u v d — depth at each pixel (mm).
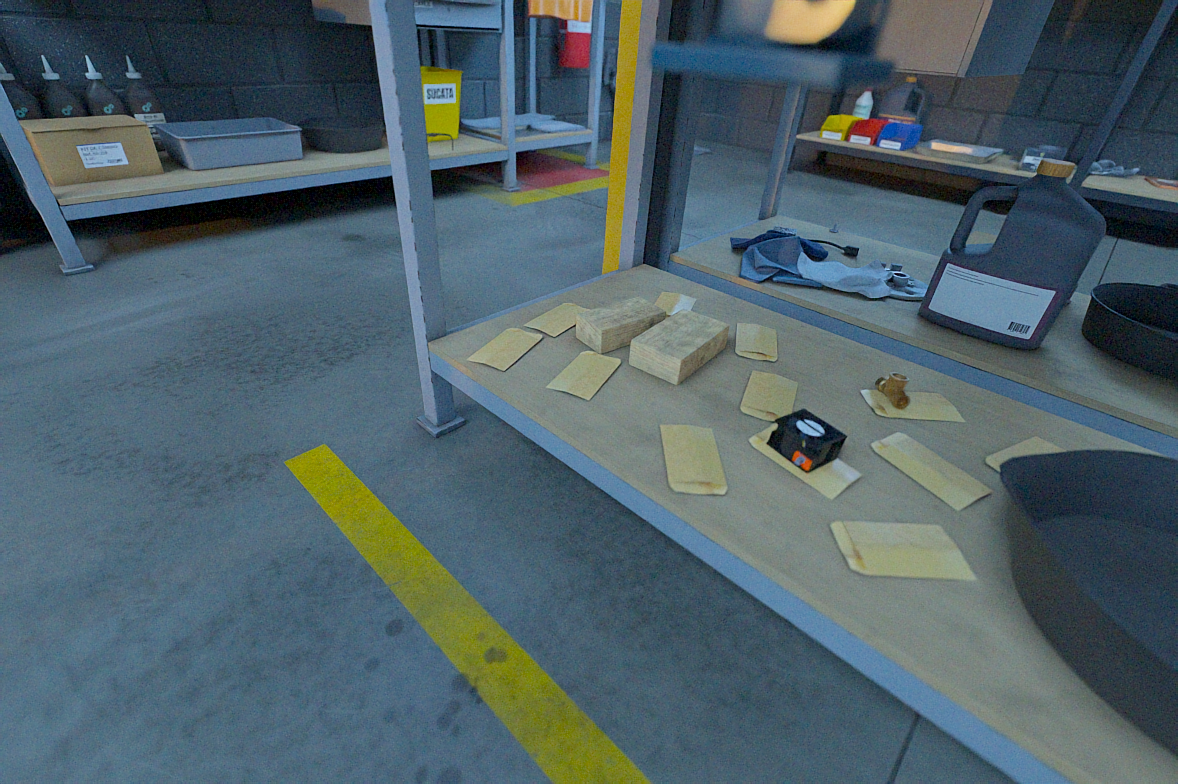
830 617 517
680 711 610
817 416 772
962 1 820
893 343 1027
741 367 875
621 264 1238
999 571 559
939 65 866
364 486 873
